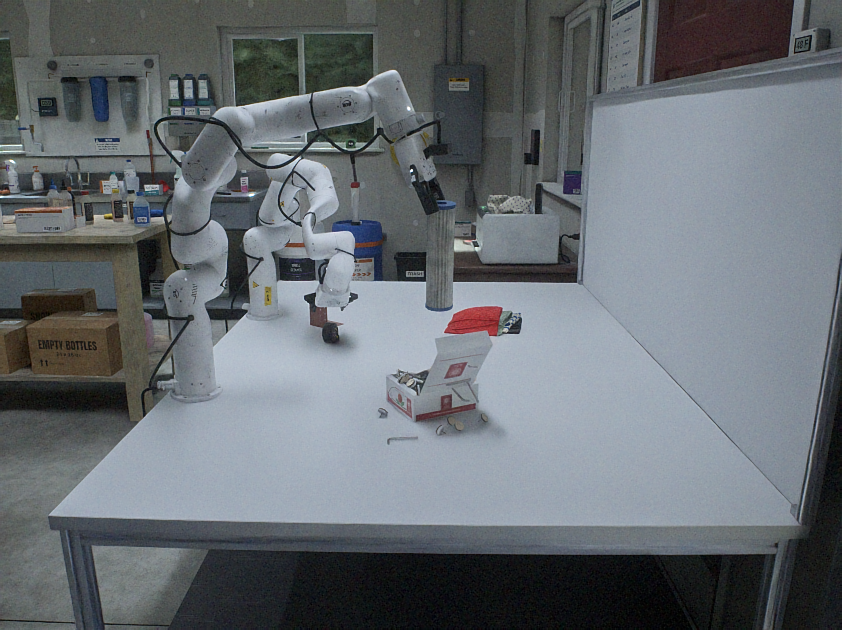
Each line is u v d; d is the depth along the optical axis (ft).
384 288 9.397
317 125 4.728
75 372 10.742
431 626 5.311
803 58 3.761
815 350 3.762
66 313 11.344
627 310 7.468
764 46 5.099
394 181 17.721
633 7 8.105
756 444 4.449
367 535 3.831
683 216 5.805
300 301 8.685
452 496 4.096
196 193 5.139
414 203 17.865
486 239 10.301
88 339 10.581
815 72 3.751
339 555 6.208
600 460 4.541
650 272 6.687
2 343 10.639
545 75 14.221
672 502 4.020
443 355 4.820
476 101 16.862
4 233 10.237
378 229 17.050
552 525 3.796
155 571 7.161
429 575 5.932
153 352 11.893
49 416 11.017
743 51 5.445
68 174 16.751
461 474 4.359
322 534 3.836
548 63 14.012
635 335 7.167
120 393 12.012
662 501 4.032
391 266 18.300
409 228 18.035
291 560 6.129
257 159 17.590
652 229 6.630
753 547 3.852
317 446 4.736
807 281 3.850
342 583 5.820
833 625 3.580
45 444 10.030
